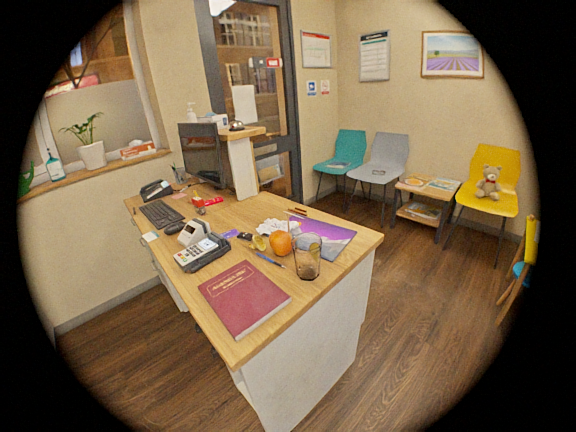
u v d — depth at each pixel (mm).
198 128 1151
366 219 2317
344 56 2280
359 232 835
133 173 1424
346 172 2371
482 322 1147
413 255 1757
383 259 1761
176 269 747
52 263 1215
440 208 2048
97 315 1482
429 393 892
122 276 1548
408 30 1738
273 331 516
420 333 1177
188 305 606
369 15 1915
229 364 453
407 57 1847
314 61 2149
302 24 1934
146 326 1397
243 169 1160
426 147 2038
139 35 1265
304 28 1962
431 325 1207
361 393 957
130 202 1357
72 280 1322
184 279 700
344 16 2090
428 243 1863
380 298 1435
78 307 1380
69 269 1296
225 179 1447
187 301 619
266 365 547
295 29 1903
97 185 1299
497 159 1566
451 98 1723
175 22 1297
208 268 738
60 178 1173
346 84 2397
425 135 2005
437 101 1816
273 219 962
